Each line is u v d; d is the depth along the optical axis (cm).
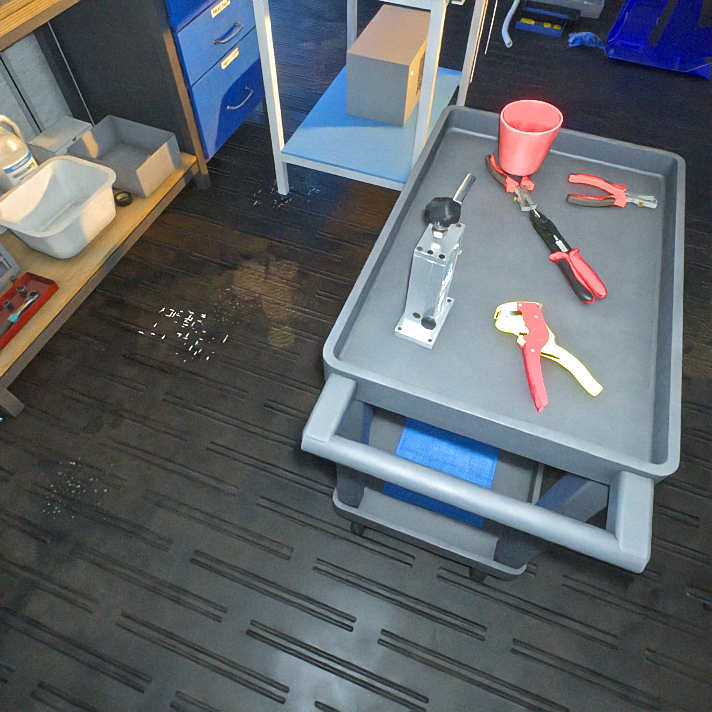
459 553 112.6
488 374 71.8
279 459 147.8
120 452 148.2
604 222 89.8
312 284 185.5
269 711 114.4
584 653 121.8
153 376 162.7
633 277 82.6
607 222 89.8
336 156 190.9
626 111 252.2
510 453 130.8
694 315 180.4
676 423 63.0
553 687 117.9
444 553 116.2
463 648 121.9
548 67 274.7
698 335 175.5
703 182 222.1
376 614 125.7
